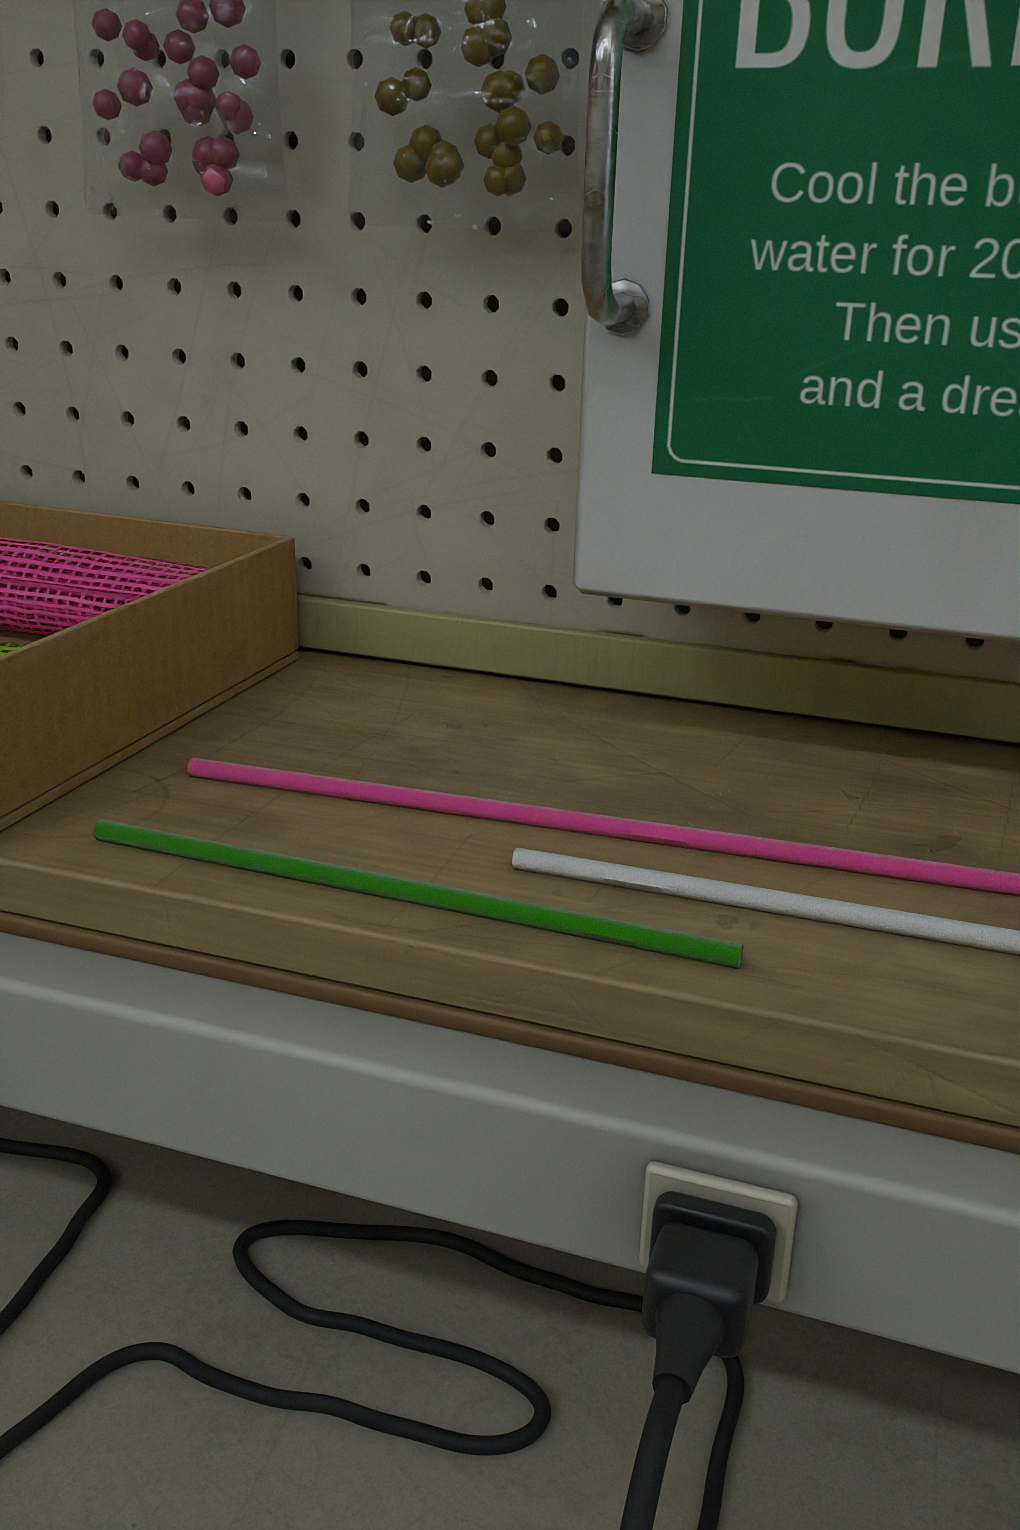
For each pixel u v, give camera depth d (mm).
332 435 515
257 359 514
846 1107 315
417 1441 438
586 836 397
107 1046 353
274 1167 349
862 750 466
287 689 508
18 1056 365
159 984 358
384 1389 458
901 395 362
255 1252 515
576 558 410
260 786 424
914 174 343
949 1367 473
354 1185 342
